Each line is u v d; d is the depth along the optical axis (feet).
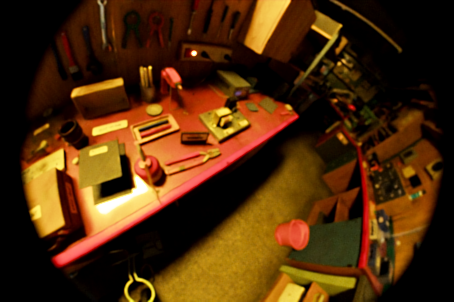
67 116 0.859
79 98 0.845
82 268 1.177
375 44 5.423
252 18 1.625
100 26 0.642
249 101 2.518
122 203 0.811
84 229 0.542
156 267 2.125
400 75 5.222
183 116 1.605
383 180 3.003
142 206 0.877
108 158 0.775
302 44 3.493
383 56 4.940
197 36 1.578
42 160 0.497
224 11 1.410
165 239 2.621
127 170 0.961
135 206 0.850
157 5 0.871
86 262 1.051
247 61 2.826
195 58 1.833
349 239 2.148
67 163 0.688
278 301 2.232
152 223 2.709
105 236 0.609
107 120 1.111
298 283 2.580
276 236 3.649
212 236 3.125
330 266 1.948
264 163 5.484
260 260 3.120
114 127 1.100
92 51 0.775
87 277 1.118
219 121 1.555
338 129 6.624
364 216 2.227
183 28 1.337
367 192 2.845
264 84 3.096
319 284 1.846
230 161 1.504
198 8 1.183
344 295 1.299
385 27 2.893
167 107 1.583
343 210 3.720
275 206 4.457
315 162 7.346
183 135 1.241
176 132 1.426
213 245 2.986
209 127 1.560
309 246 3.045
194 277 2.309
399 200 1.976
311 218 4.437
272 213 4.241
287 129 8.077
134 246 2.191
